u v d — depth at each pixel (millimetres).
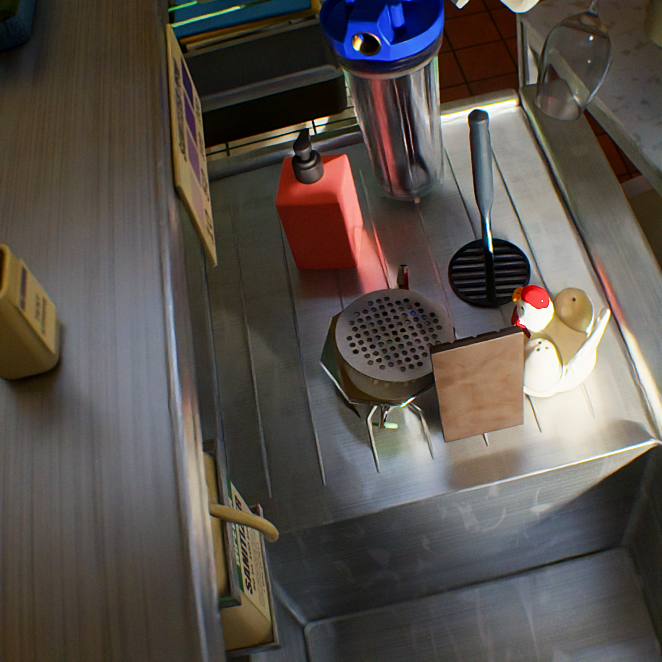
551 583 1132
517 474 925
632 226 1057
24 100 544
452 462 947
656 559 1009
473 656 1099
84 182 488
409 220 1142
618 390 956
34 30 589
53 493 381
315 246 1083
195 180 516
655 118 1352
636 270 1021
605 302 1021
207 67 1585
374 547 992
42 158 507
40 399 410
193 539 338
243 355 1074
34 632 345
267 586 863
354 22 881
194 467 368
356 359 941
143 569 353
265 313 1102
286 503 956
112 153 497
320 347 1060
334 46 926
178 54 559
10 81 559
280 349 1069
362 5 898
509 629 1109
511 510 974
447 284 1076
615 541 1121
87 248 459
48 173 498
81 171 493
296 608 1111
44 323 407
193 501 352
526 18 1539
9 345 394
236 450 1003
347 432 991
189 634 335
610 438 927
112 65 545
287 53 1588
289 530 924
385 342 955
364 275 1107
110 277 444
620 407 944
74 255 458
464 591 1150
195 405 398
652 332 971
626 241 1046
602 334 998
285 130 2092
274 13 1698
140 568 354
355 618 1157
